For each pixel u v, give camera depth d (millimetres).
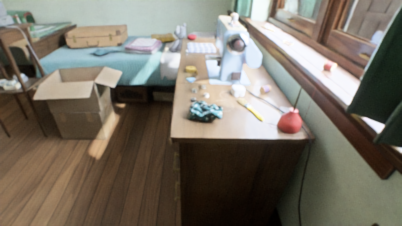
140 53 1940
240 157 710
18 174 1377
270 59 1243
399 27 314
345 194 594
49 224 1104
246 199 859
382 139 353
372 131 454
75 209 1197
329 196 670
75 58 1859
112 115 1894
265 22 1539
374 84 378
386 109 383
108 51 1934
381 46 337
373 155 483
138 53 1940
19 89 1501
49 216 1143
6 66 2524
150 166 1524
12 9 2341
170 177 1450
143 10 2433
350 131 566
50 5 2334
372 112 401
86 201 1249
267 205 894
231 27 834
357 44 737
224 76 921
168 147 1696
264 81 975
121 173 1455
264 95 861
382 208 468
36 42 1784
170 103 2247
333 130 667
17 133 1745
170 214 1219
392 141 346
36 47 1795
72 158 1541
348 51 786
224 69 902
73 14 2411
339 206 617
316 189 749
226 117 720
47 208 1184
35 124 1865
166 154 1631
